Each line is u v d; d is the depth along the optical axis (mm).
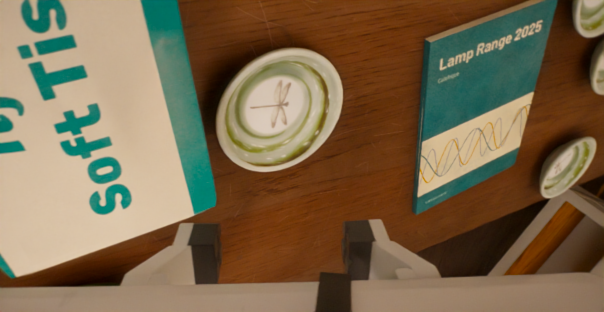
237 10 283
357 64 353
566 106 542
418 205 494
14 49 174
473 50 395
